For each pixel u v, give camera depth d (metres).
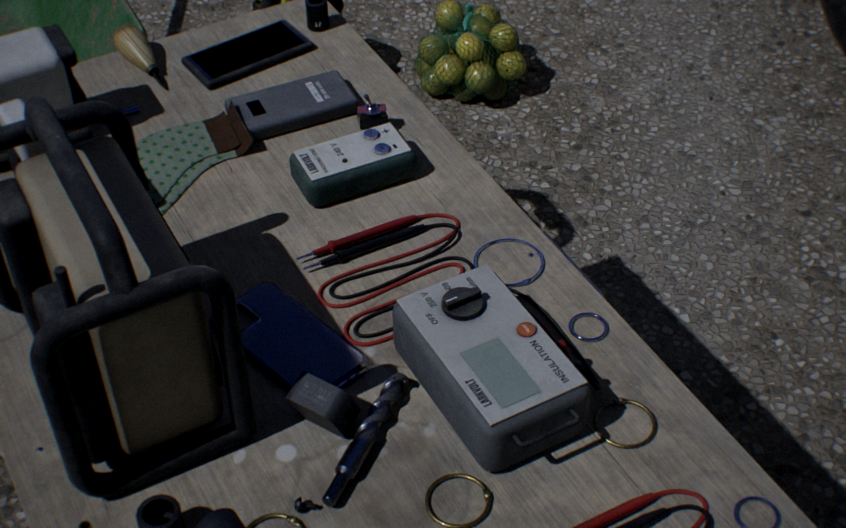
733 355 2.305
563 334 1.244
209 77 1.565
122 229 1.072
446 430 1.161
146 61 1.577
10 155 1.311
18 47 1.417
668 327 2.359
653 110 2.863
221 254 1.343
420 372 1.175
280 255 1.340
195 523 1.089
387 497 1.107
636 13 3.166
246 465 1.135
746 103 2.878
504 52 2.843
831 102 2.877
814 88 2.918
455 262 1.329
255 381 1.209
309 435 1.159
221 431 1.136
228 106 1.506
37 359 0.966
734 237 2.542
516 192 2.655
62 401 1.003
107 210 0.991
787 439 2.159
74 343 1.013
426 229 1.368
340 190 1.387
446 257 1.329
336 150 1.406
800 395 2.232
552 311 1.273
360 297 1.292
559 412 1.104
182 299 1.028
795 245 2.522
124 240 1.062
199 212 1.394
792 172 2.693
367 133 1.425
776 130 2.802
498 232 1.363
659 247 2.523
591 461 1.133
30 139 1.147
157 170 1.442
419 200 1.404
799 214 2.592
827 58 3.008
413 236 1.360
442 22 2.872
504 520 1.087
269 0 2.016
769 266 2.478
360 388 1.201
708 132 2.800
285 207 1.398
